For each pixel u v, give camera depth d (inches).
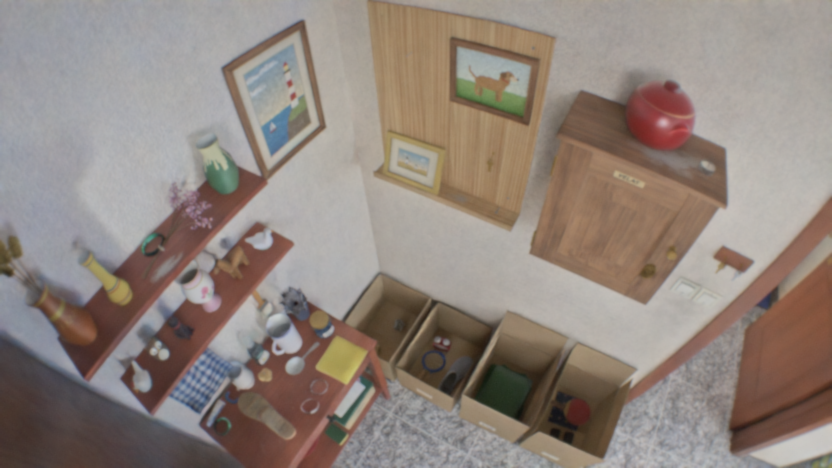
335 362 56.19
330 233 65.31
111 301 29.31
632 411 77.93
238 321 51.95
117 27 22.82
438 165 51.50
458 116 45.51
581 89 36.32
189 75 31.11
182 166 34.83
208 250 42.39
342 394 56.20
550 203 38.02
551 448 65.77
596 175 32.75
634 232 34.86
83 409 25.44
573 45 33.36
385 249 81.32
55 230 24.48
